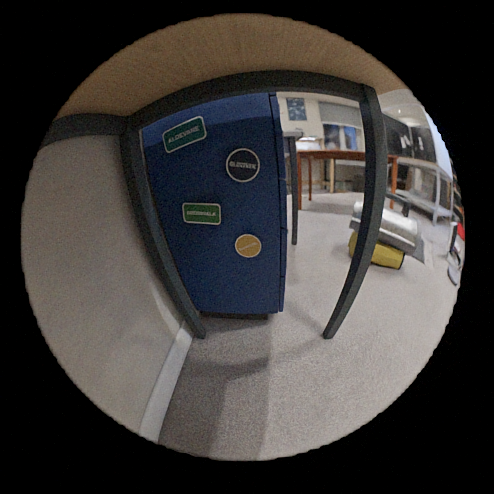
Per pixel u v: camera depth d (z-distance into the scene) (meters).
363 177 2.533
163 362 0.321
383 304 0.454
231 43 0.073
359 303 0.513
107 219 0.233
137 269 0.314
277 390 0.294
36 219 0.060
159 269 0.345
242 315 0.559
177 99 0.177
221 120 0.267
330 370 0.308
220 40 0.064
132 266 0.299
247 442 0.122
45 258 0.082
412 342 0.209
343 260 0.812
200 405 0.254
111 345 0.181
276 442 0.109
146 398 0.187
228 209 0.360
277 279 0.438
